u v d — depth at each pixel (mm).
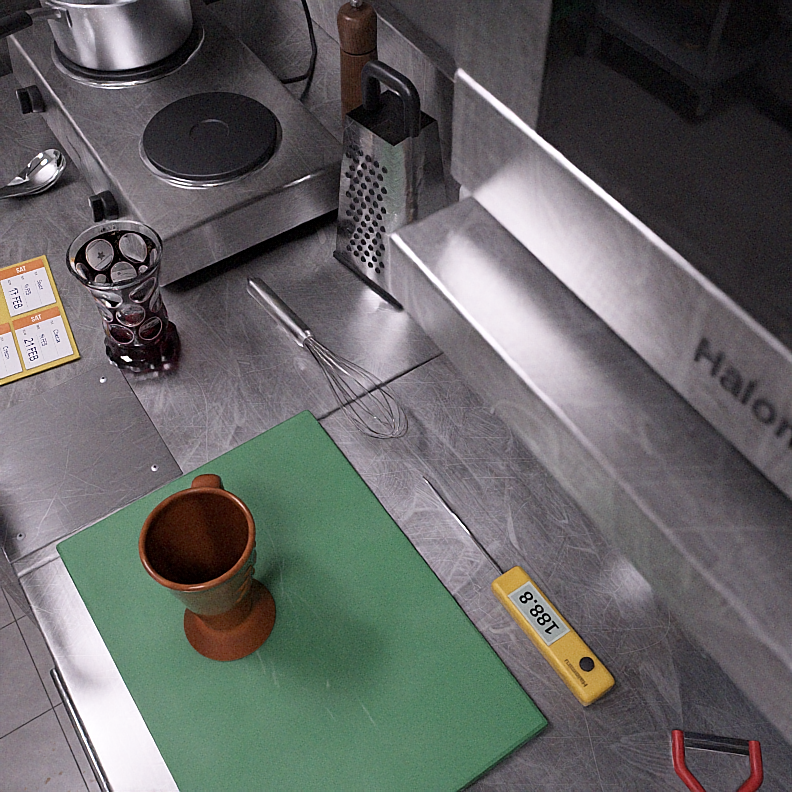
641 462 295
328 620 789
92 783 1590
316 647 775
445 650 772
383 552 827
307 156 1048
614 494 297
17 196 1117
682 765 717
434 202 957
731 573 272
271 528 842
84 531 843
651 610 804
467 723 736
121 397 943
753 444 271
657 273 273
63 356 975
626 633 792
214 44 1180
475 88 312
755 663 270
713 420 282
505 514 861
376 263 1003
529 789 718
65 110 1104
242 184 1021
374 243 983
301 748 727
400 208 924
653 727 744
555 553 837
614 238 283
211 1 1403
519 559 834
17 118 1222
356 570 816
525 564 831
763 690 273
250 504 857
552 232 311
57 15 1066
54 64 1158
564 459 316
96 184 1086
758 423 265
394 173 890
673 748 728
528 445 336
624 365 318
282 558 824
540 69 277
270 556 826
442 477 886
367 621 788
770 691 270
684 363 282
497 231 358
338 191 1070
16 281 1040
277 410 935
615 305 299
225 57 1163
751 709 752
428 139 897
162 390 952
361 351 980
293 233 1087
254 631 771
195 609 700
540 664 776
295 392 948
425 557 836
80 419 928
